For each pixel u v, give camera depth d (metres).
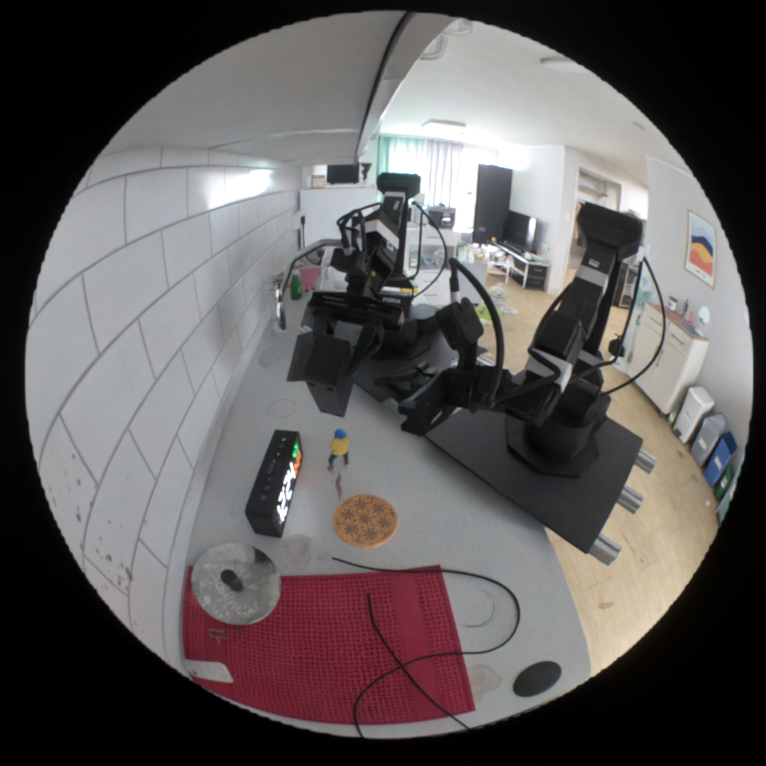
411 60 0.130
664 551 1.073
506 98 1.915
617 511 1.397
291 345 0.967
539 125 2.577
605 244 0.344
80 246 0.185
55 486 0.137
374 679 0.271
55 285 0.152
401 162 5.194
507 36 0.625
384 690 0.255
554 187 3.782
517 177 4.755
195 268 0.514
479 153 5.267
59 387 0.177
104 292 0.255
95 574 0.148
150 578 0.273
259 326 0.985
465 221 5.702
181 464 0.451
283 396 0.761
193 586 0.344
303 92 0.224
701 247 1.531
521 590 0.386
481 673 0.273
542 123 2.448
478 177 4.891
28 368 0.108
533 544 0.454
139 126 0.141
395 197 0.648
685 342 1.726
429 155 5.152
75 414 0.204
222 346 0.679
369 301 0.501
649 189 2.023
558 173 3.591
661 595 0.810
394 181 0.674
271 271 1.148
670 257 2.037
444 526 0.494
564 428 0.526
